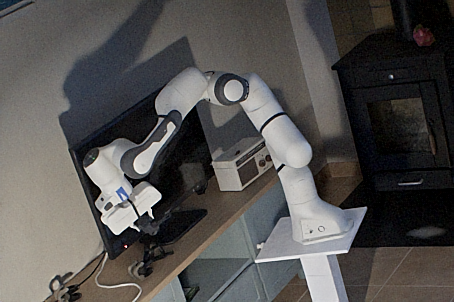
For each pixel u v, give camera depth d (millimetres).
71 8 3760
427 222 4602
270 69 4912
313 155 5271
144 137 3771
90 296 3575
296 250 3578
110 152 3234
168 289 3567
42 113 3644
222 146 4584
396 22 4487
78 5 3791
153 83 4167
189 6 4363
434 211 4686
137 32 4077
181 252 3704
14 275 3542
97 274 3716
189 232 3853
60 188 3725
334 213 3588
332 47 5030
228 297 3878
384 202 4930
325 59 5083
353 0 4832
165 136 3220
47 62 3661
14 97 3530
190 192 4014
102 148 3225
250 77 3368
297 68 5124
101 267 3765
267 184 4084
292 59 5082
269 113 3408
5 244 3505
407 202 4857
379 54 4426
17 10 3508
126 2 4018
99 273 3728
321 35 5024
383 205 4902
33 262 3617
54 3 3686
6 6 3480
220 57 4561
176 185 3937
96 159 3193
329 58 5069
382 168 4597
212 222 3879
